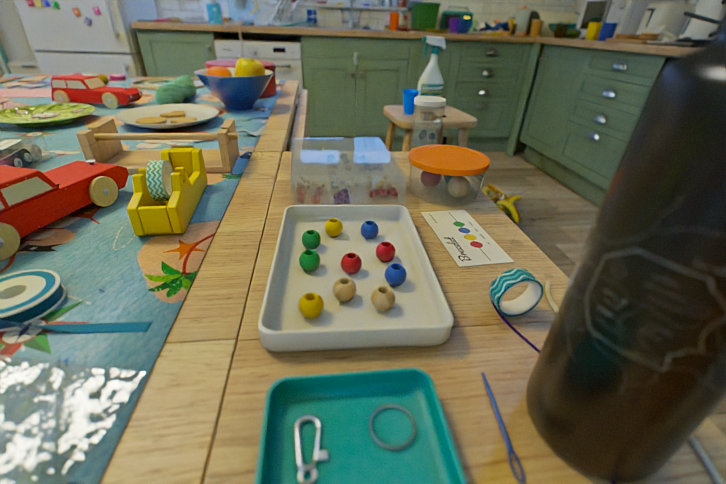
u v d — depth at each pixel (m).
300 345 0.250
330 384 0.222
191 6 2.852
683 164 0.120
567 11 3.188
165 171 0.402
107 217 0.412
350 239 0.385
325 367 0.246
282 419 0.209
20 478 0.179
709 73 0.112
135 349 0.251
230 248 0.369
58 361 0.241
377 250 0.345
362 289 0.314
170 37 2.464
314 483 0.181
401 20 2.985
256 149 0.652
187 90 0.956
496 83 2.880
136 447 0.196
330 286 0.315
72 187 0.394
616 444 0.171
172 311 0.285
